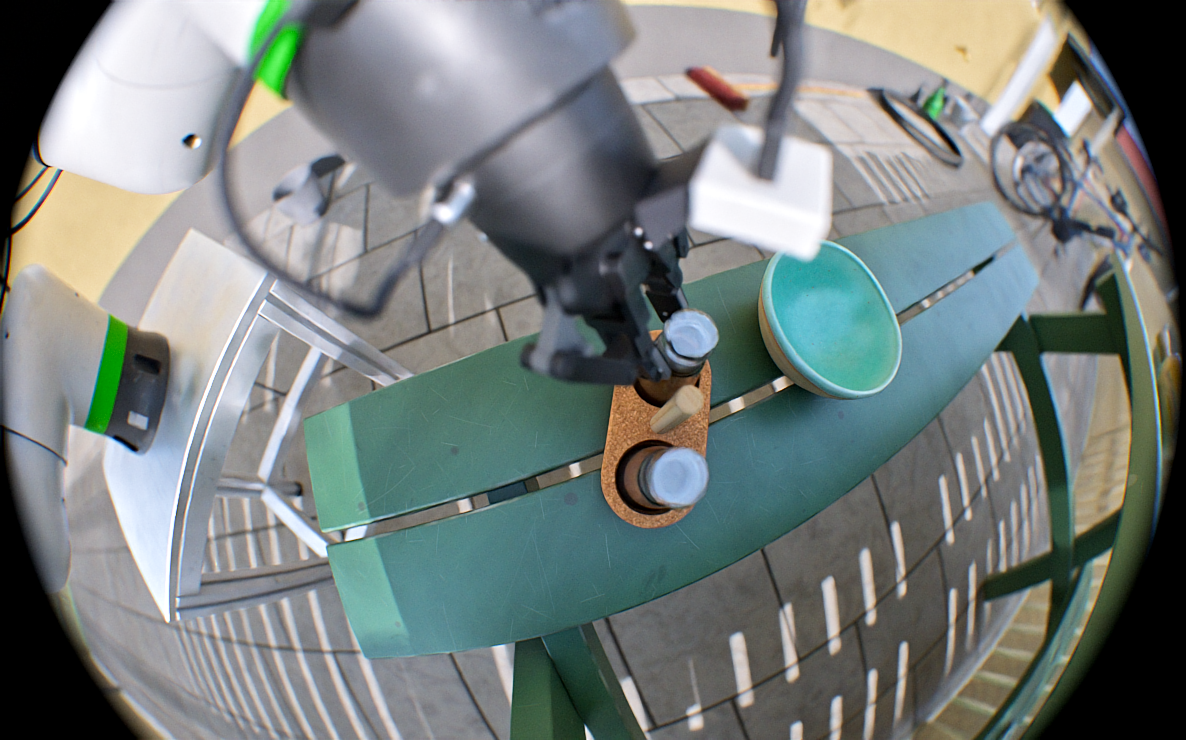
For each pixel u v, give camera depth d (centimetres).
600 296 14.2
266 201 98.6
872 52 109.5
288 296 26.8
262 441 69.5
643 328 16.4
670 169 10.2
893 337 24.6
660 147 102.2
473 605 23.6
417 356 77.5
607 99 8.2
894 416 28.3
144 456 16.4
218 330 21.3
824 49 111.3
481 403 29.8
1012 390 69.4
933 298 82.6
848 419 28.5
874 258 35.4
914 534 58.3
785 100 5.4
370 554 24.8
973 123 125.2
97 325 9.9
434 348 78.1
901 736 30.9
